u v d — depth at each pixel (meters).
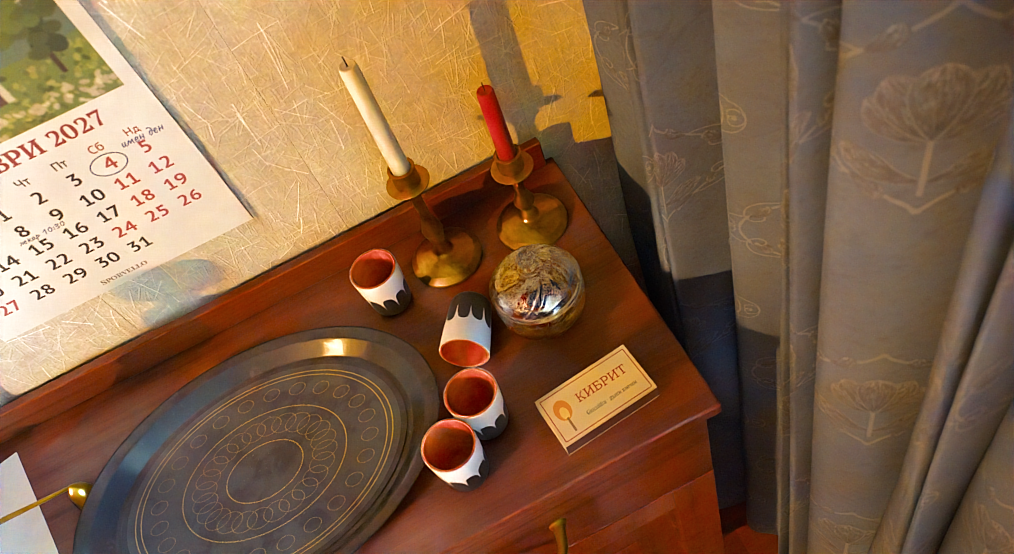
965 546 0.647
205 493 0.948
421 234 1.081
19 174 0.837
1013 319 0.429
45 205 0.872
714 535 1.206
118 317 1.024
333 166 0.989
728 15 0.576
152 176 0.897
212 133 0.894
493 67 0.980
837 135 0.466
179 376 1.049
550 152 1.118
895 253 0.520
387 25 0.885
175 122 0.862
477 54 0.957
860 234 0.515
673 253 0.937
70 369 1.053
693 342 1.093
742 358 1.011
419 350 0.987
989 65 0.405
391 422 0.940
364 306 1.040
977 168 0.461
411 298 1.030
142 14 0.777
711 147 0.823
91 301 0.990
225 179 0.942
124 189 0.895
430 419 0.913
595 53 0.974
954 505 0.683
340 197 1.027
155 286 1.012
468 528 0.859
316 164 0.977
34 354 1.013
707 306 1.039
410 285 1.041
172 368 1.058
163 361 1.068
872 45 0.406
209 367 1.046
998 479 0.546
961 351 0.463
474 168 1.059
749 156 0.690
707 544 1.224
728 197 0.753
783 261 0.637
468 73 0.971
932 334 0.592
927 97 0.422
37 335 0.994
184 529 0.930
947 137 0.442
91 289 0.971
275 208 0.999
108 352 1.058
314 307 1.058
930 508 0.639
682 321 1.051
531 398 0.920
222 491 0.944
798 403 0.761
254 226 1.006
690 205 0.882
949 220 0.494
